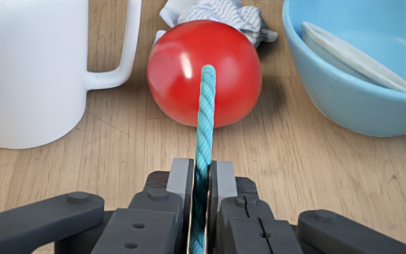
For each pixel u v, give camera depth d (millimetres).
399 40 456
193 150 390
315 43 371
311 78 379
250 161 385
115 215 113
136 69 445
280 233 110
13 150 383
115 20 488
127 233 105
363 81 345
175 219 121
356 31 461
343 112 383
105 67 445
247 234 109
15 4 297
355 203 364
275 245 105
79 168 375
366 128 391
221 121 377
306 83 397
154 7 503
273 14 503
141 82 435
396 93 341
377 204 364
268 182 373
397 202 366
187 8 472
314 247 128
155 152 387
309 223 130
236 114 377
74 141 391
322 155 391
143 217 113
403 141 403
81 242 129
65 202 132
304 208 360
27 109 354
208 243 149
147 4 506
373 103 353
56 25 319
